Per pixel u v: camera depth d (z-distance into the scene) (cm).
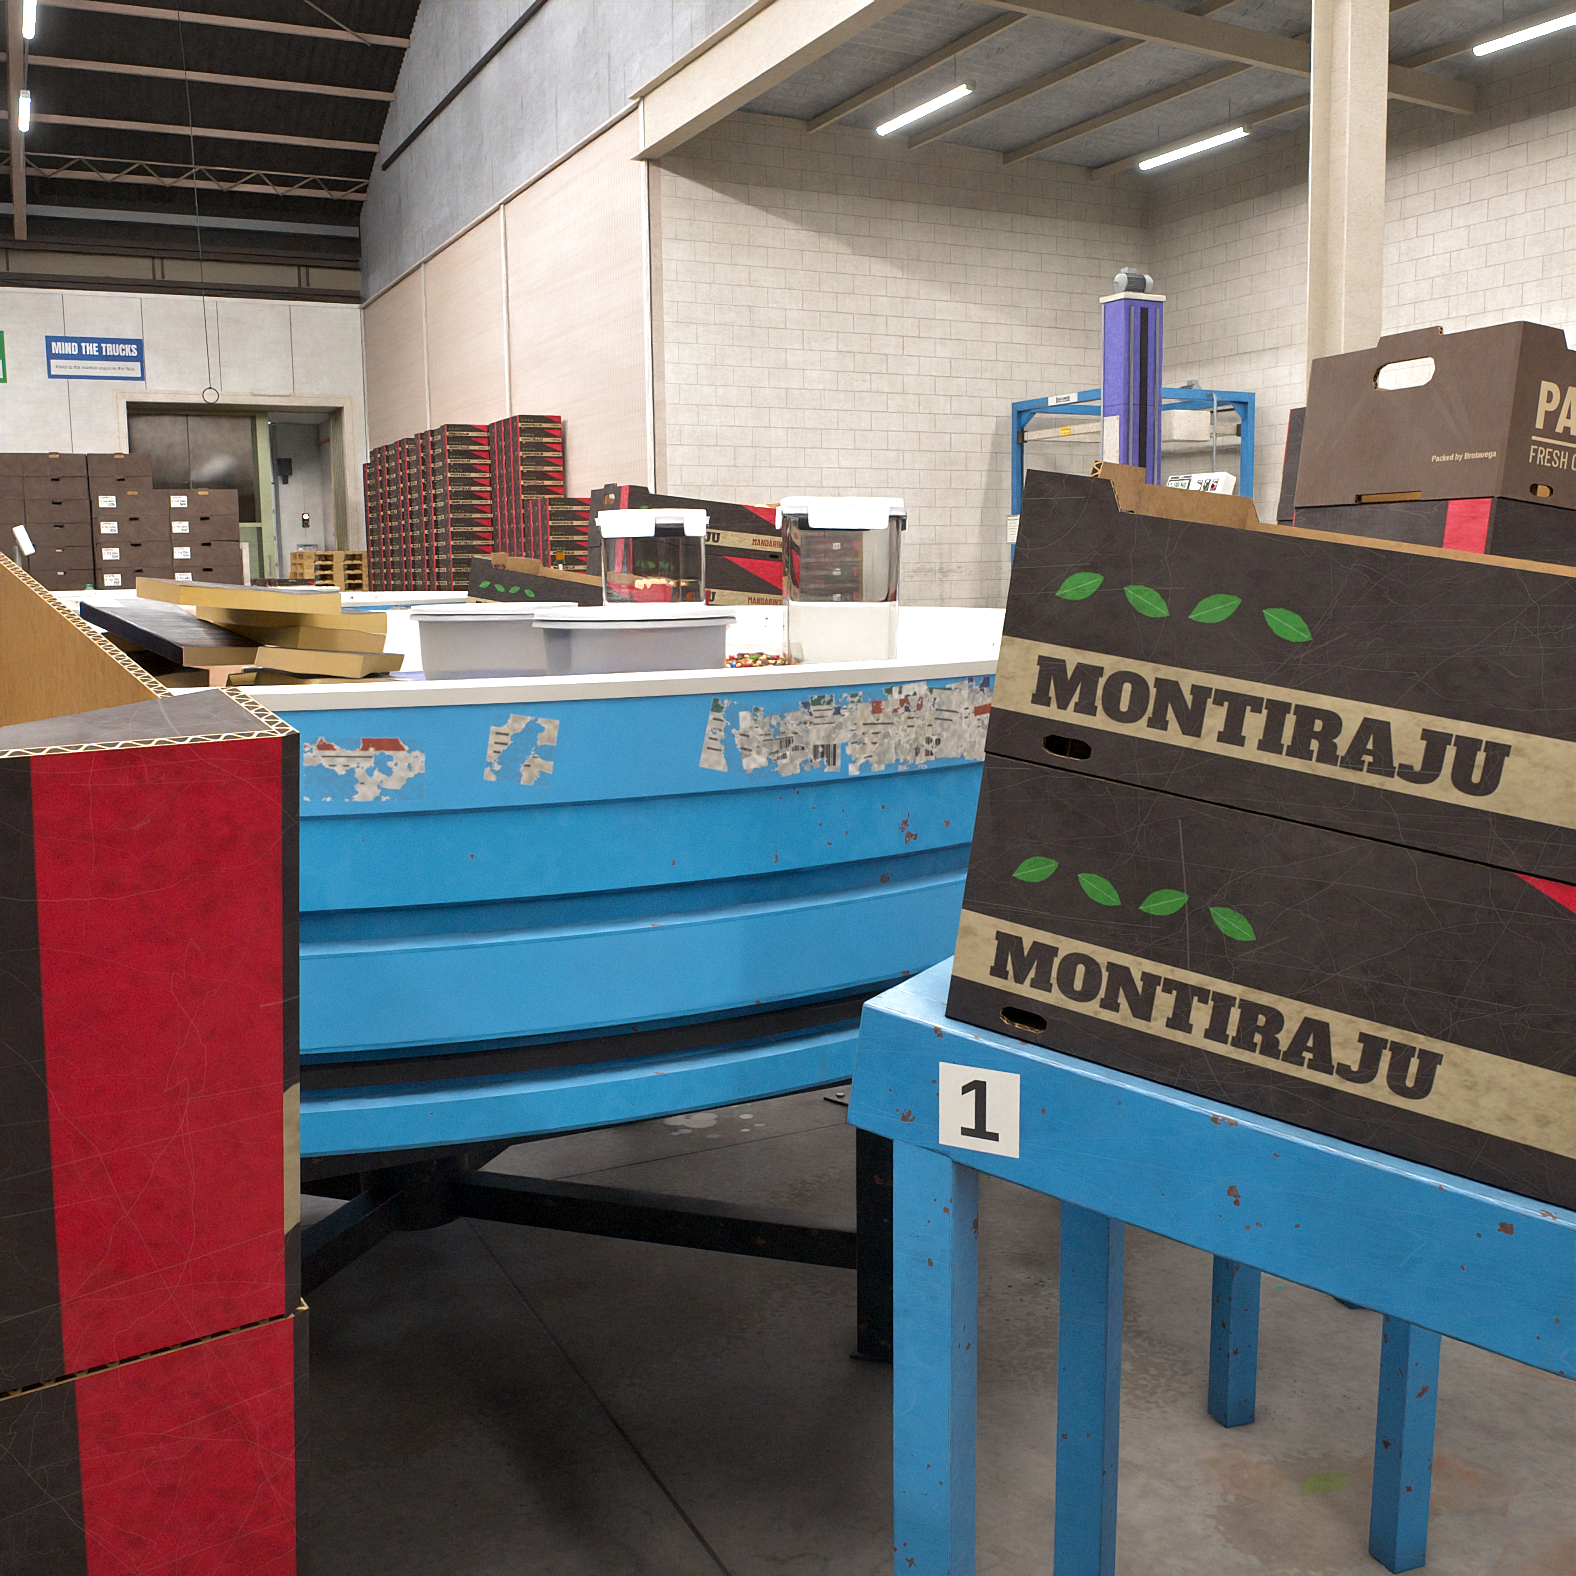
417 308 2339.3
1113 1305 120.6
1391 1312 79.4
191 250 2545.0
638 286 1554.8
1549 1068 75.5
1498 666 74.2
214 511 1407.5
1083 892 86.6
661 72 1428.6
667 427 1551.5
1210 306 1704.2
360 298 2675.9
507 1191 212.4
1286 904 81.0
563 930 115.3
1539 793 74.0
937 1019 91.6
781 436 1608.6
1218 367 1701.1
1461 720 75.4
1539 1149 76.2
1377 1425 153.5
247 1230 39.5
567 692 112.0
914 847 129.2
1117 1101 85.6
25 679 61.1
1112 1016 86.7
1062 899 87.3
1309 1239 81.1
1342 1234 80.2
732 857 119.6
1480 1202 76.5
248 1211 39.4
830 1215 202.5
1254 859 81.5
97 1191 36.8
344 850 109.4
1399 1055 79.0
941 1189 91.9
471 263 2068.3
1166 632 82.3
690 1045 120.6
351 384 2683.6
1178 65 1386.7
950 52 1340.0
